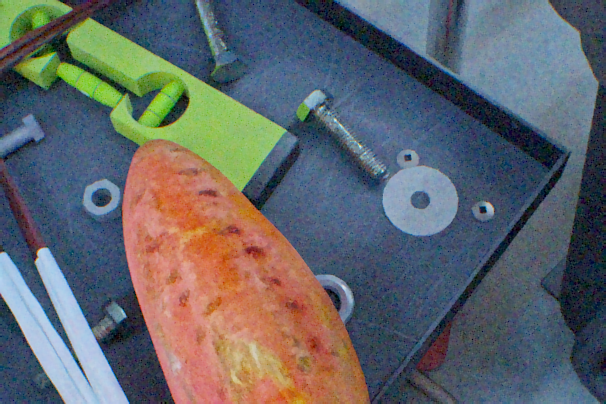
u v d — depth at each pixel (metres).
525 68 0.783
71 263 0.609
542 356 0.737
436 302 0.600
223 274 0.513
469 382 0.734
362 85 0.628
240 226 0.534
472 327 0.742
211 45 0.622
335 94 0.627
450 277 0.603
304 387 0.499
